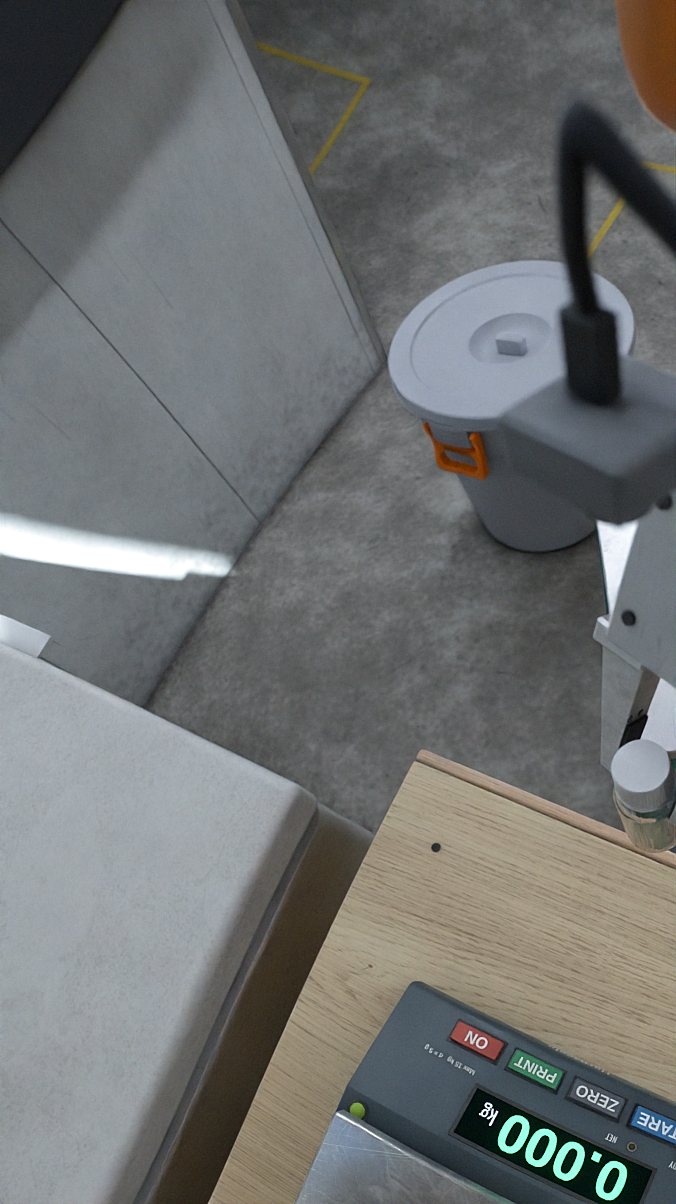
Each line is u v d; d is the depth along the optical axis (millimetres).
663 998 459
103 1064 520
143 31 1115
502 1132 392
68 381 1142
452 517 1677
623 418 114
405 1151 370
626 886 481
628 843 488
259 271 1385
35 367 1095
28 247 1048
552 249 1972
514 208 2050
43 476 1161
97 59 1074
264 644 1632
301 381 1629
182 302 1265
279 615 1651
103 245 1126
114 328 1176
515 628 1566
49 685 633
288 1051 471
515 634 1562
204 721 1591
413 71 2290
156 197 1173
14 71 991
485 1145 386
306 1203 364
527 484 1311
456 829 503
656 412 114
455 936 482
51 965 549
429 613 1601
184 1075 546
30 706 629
